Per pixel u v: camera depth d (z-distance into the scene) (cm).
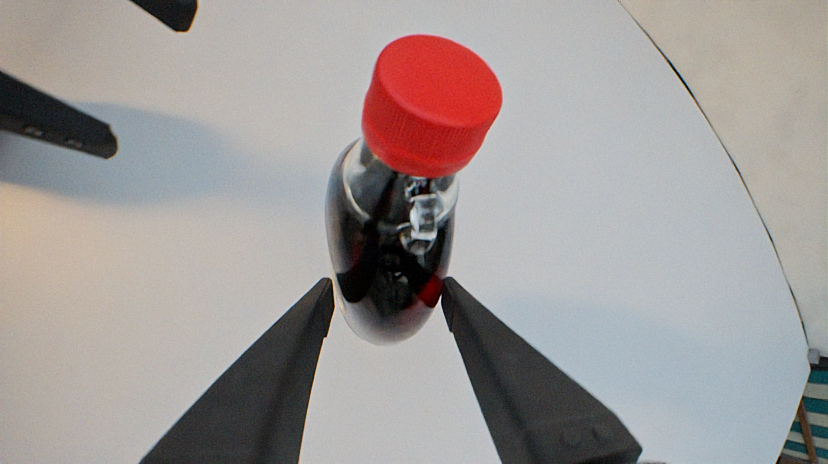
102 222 15.3
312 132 22.6
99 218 15.2
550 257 33.5
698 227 44.4
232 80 18.7
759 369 55.0
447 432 29.8
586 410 7.5
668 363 42.2
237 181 20.3
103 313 16.0
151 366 18.1
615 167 37.0
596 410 7.5
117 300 16.5
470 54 5.7
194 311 19.7
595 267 36.0
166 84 16.2
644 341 39.9
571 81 33.7
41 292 13.4
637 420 40.1
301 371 7.7
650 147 39.7
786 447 127.0
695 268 44.2
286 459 5.8
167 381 18.8
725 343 48.6
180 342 19.2
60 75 12.0
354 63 23.3
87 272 15.1
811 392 91.2
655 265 40.3
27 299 12.8
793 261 55.9
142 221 16.9
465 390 30.3
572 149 34.1
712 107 44.2
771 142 41.8
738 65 35.7
